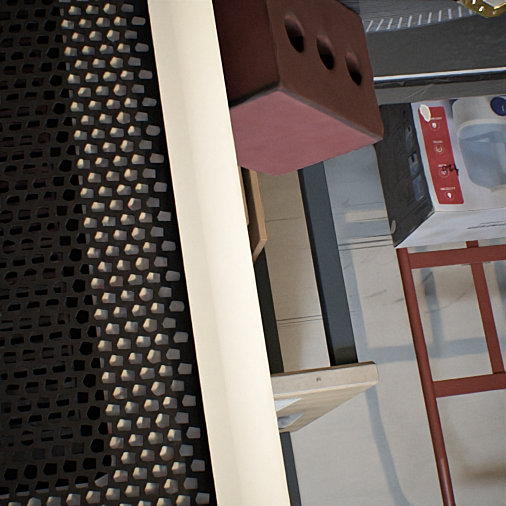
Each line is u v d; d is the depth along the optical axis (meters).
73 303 0.228
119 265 0.219
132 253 0.220
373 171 2.687
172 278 0.221
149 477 0.208
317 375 1.756
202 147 0.227
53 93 0.240
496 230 2.279
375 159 2.697
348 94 0.388
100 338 0.214
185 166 0.224
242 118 0.364
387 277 2.617
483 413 2.559
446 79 0.494
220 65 0.240
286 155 0.406
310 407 1.989
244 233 0.228
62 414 0.209
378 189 2.676
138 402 0.212
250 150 0.396
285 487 0.216
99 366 0.225
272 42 0.347
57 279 0.216
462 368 2.582
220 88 0.236
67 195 0.234
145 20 0.235
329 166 2.674
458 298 2.628
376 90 0.491
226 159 0.230
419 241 2.259
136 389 0.213
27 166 0.239
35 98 0.241
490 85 0.505
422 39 0.448
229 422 0.211
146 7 0.235
